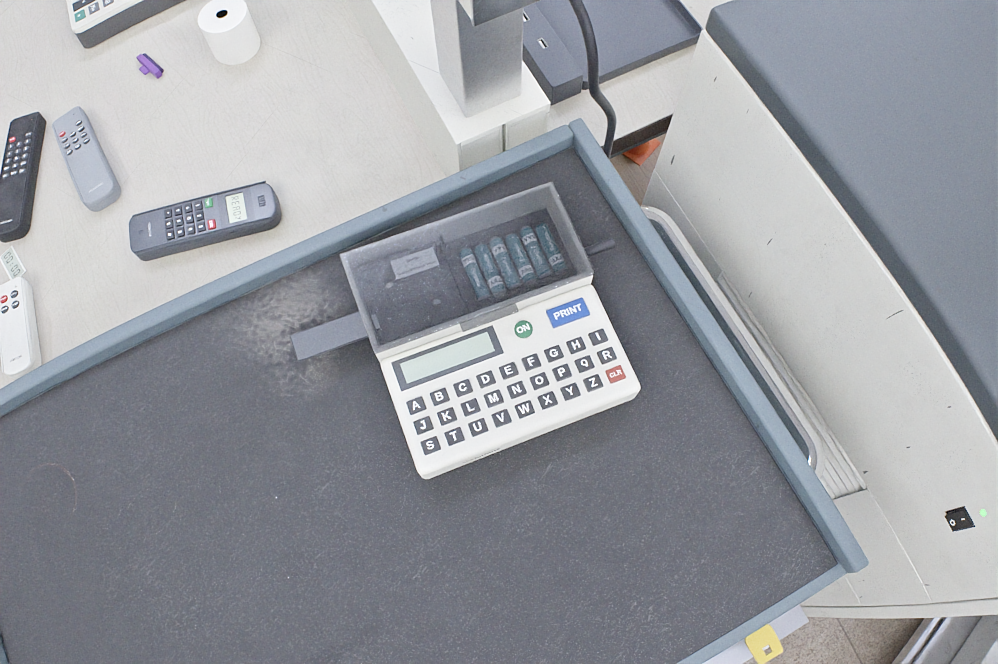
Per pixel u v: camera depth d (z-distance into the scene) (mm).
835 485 742
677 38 846
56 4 889
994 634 1100
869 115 528
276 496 514
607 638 482
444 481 517
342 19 860
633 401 537
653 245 564
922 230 495
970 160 516
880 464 633
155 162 794
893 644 1318
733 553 500
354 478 518
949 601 610
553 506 511
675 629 484
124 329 542
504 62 622
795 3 565
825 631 1332
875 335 559
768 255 654
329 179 785
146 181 786
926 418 541
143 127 811
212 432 530
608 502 512
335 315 560
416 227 586
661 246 564
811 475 504
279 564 498
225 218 744
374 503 512
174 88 829
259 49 846
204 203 750
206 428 531
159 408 536
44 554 498
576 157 607
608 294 566
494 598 491
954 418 507
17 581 490
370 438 528
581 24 418
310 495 514
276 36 852
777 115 549
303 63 838
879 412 600
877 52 549
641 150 1389
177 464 522
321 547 502
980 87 542
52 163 797
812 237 580
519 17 580
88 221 770
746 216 658
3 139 813
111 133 809
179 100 822
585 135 598
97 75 840
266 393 539
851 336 591
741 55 555
